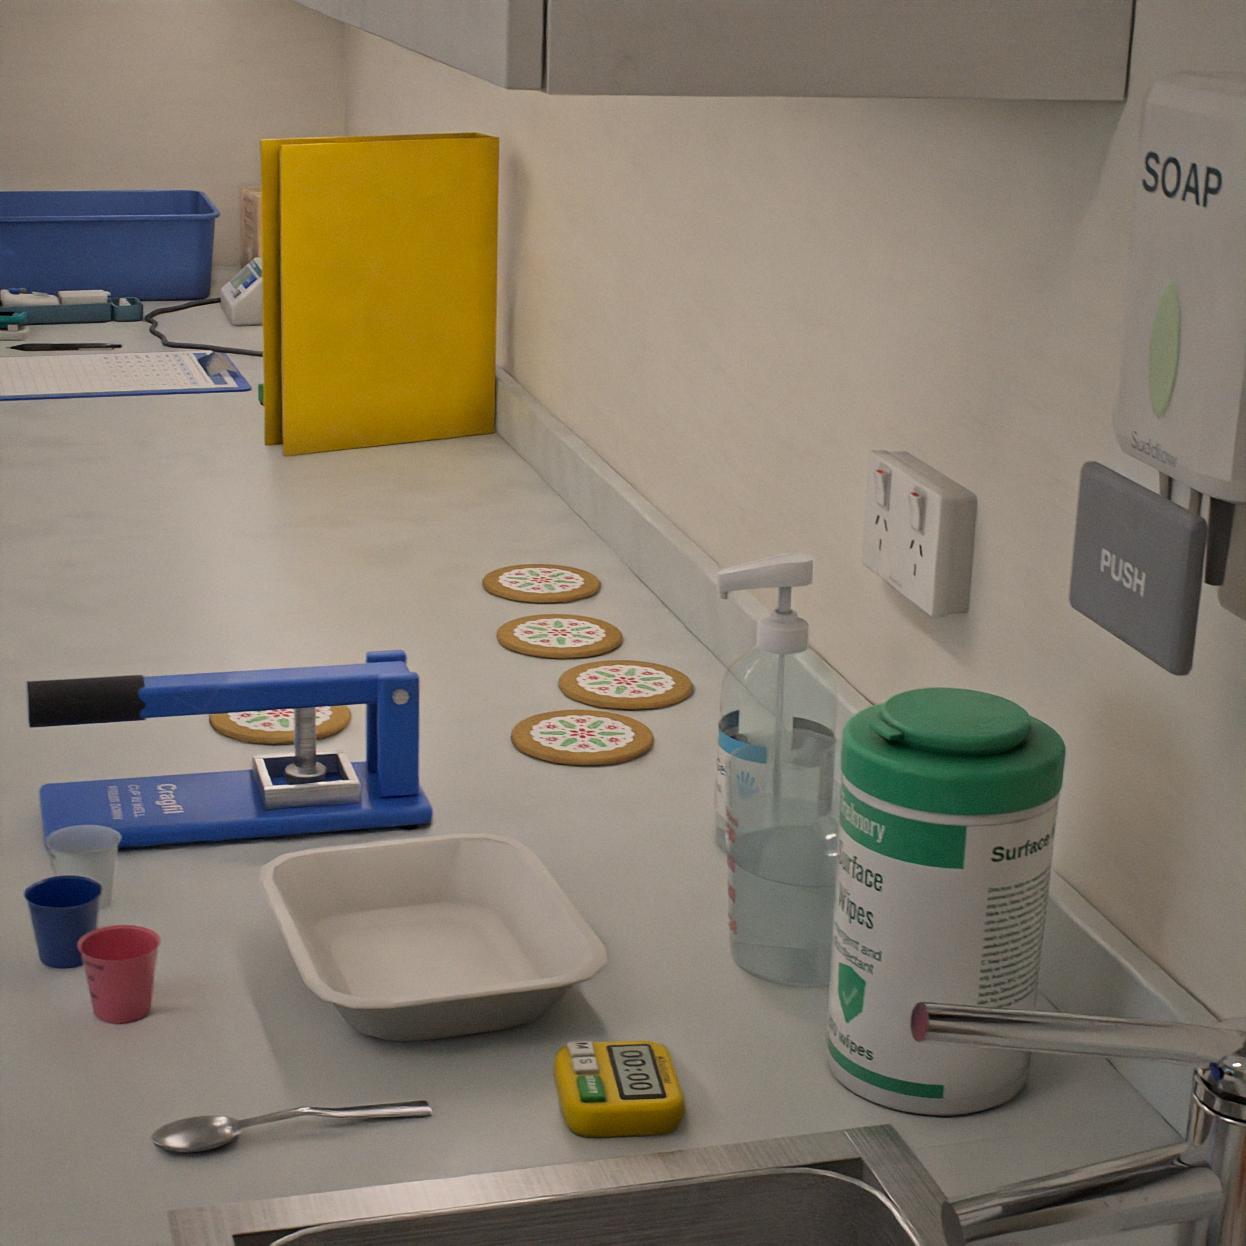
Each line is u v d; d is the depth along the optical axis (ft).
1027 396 4.241
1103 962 3.929
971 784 3.548
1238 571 3.378
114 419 8.191
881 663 4.999
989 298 4.373
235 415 8.307
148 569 6.481
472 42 3.730
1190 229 3.041
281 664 5.753
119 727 5.301
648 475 6.624
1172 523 3.072
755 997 4.128
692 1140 3.653
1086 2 3.740
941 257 4.575
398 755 4.788
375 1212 3.415
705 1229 3.553
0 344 9.381
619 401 6.873
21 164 10.985
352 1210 3.418
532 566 6.564
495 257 7.966
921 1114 3.745
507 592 6.322
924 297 4.667
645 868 4.648
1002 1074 3.749
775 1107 3.760
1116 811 3.994
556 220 7.471
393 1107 3.689
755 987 4.165
